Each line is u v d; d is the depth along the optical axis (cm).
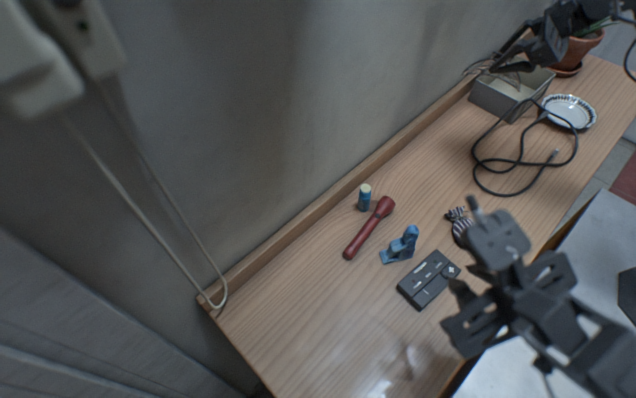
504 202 77.6
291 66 46.0
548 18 54.2
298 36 43.8
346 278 67.8
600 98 97.2
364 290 66.4
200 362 78.7
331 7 45.1
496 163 84.1
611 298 80.2
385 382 57.4
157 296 53.6
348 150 71.3
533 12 107.0
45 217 33.8
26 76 21.6
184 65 35.1
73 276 39.6
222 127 43.4
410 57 67.7
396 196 78.9
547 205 76.9
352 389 56.8
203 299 60.7
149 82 33.5
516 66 59.6
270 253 68.1
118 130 34.1
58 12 22.7
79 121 31.0
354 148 72.7
